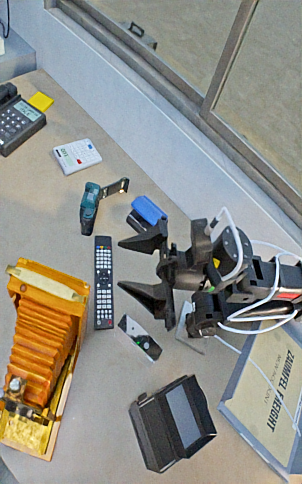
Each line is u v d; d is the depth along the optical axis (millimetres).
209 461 545
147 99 771
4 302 567
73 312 416
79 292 435
